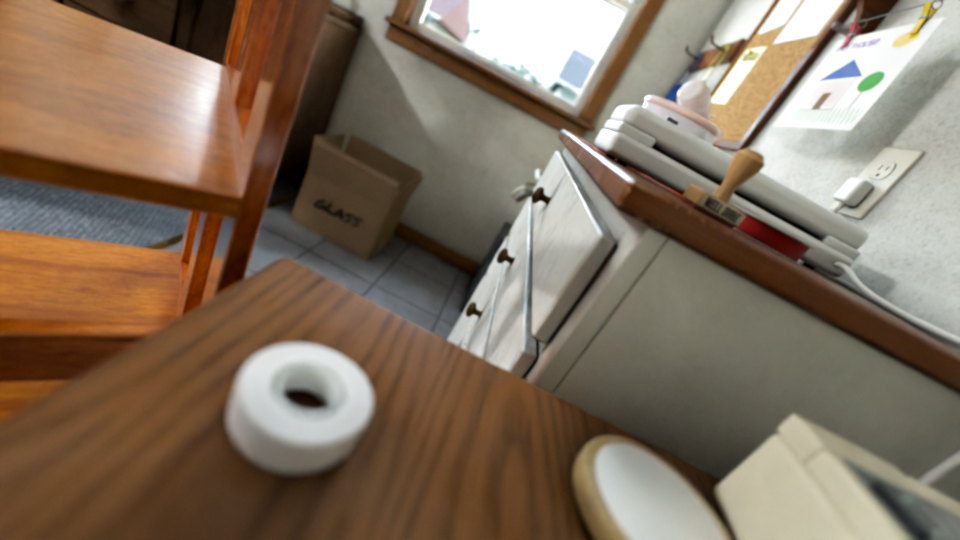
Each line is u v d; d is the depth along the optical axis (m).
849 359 0.324
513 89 1.933
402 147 2.118
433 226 2.242
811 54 0.938
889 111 0.672
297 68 0.260
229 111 0.417
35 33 0.363
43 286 0.515
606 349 0.352
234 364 0.202
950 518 0.226
